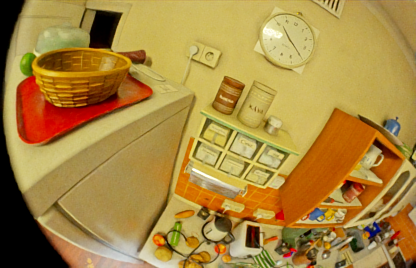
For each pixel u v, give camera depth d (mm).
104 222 112
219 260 439
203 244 525
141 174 294
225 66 564
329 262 404
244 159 477
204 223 692
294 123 598
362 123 359
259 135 445
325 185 391
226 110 476
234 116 506
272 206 750
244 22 511
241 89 470
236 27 520
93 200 98
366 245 452
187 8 509
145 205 365
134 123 212
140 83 326
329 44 496
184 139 669
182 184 761
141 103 266
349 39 474
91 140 110
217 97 476
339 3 425
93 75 125
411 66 417
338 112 524
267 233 750
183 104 453
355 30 456
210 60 543
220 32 530
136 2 502
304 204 427
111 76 170
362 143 324
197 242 512
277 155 463
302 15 478
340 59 506
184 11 513
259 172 488
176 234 498
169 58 573
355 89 529
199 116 628
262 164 483
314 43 476
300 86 556
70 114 101
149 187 376
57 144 55
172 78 595
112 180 162
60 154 52
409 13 198
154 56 576
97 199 109
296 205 465
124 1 499
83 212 62
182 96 422
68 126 86
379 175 417
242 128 439
